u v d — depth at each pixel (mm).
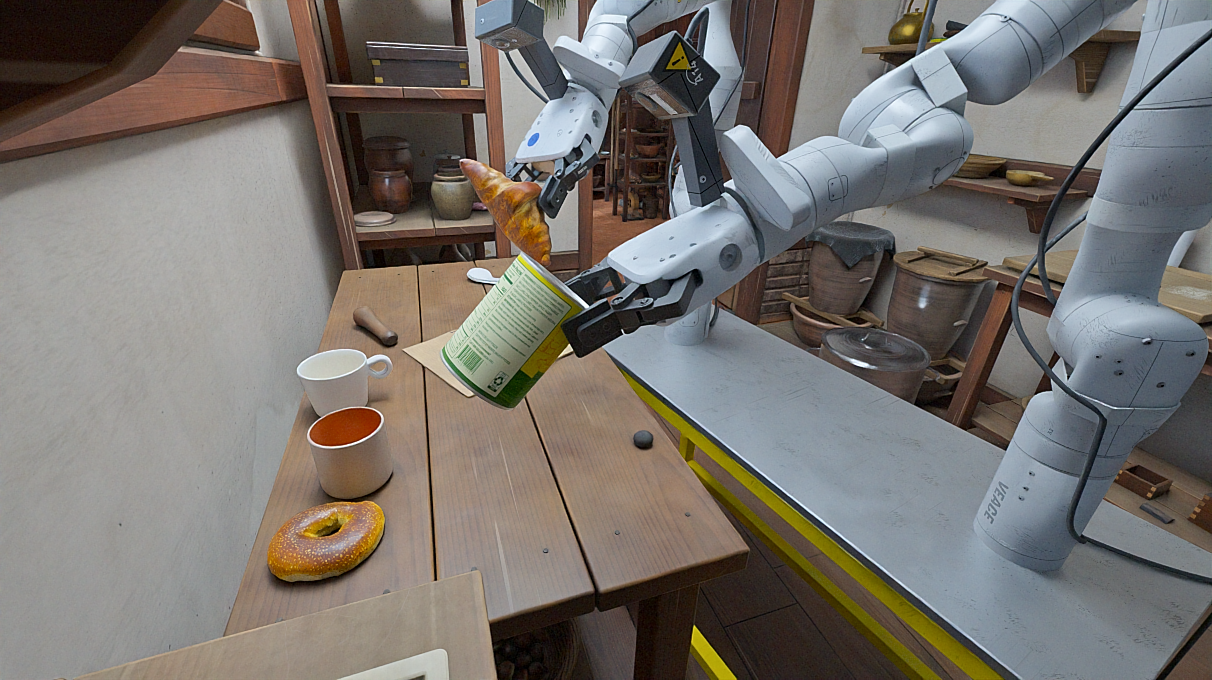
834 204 418
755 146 374
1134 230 490
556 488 622
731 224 391
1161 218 476
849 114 456
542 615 487
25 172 397
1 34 106
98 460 431
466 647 244
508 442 699
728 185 418
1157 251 513
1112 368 510
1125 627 563
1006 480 624
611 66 605
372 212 1444
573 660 919
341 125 1915
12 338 363
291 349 1009
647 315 367
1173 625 567
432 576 510
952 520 692
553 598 490
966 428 1834
